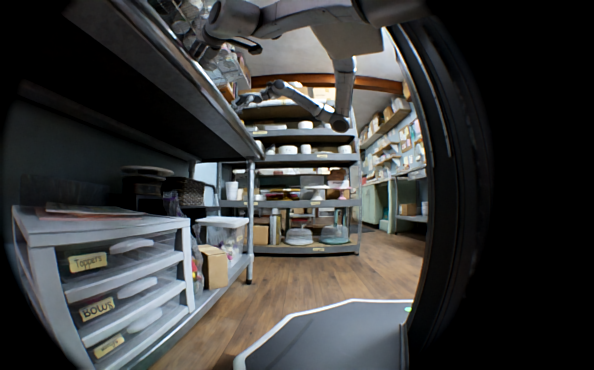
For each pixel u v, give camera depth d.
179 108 0.603
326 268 1.358
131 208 0.587
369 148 4.462
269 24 0.235
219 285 0.653
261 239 1.883
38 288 0.086
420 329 0.129
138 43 0.245
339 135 1.932
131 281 0.264
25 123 0.268
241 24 0.239
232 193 2.044
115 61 0.300
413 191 2.214
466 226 0.091
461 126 0.095
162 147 0.990
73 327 0.112
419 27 0.105
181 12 0.852
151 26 0.212
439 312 0.097
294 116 2.311
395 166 3.007
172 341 0.318
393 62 1.679
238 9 0.214
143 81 0.412
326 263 1.484
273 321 0.690
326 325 0.326
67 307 0.118
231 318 0.719
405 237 1.850
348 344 0.233
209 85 0.448
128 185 0.647
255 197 1.970
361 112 3.442
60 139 0.442
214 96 0.496
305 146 1.867
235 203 1.949
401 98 2.378
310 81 2.443
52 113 0.383
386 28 0.236
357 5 0.109
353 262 1.392
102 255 0.225
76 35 0.171
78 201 0.435
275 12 0.213
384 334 0.220
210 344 0.506
